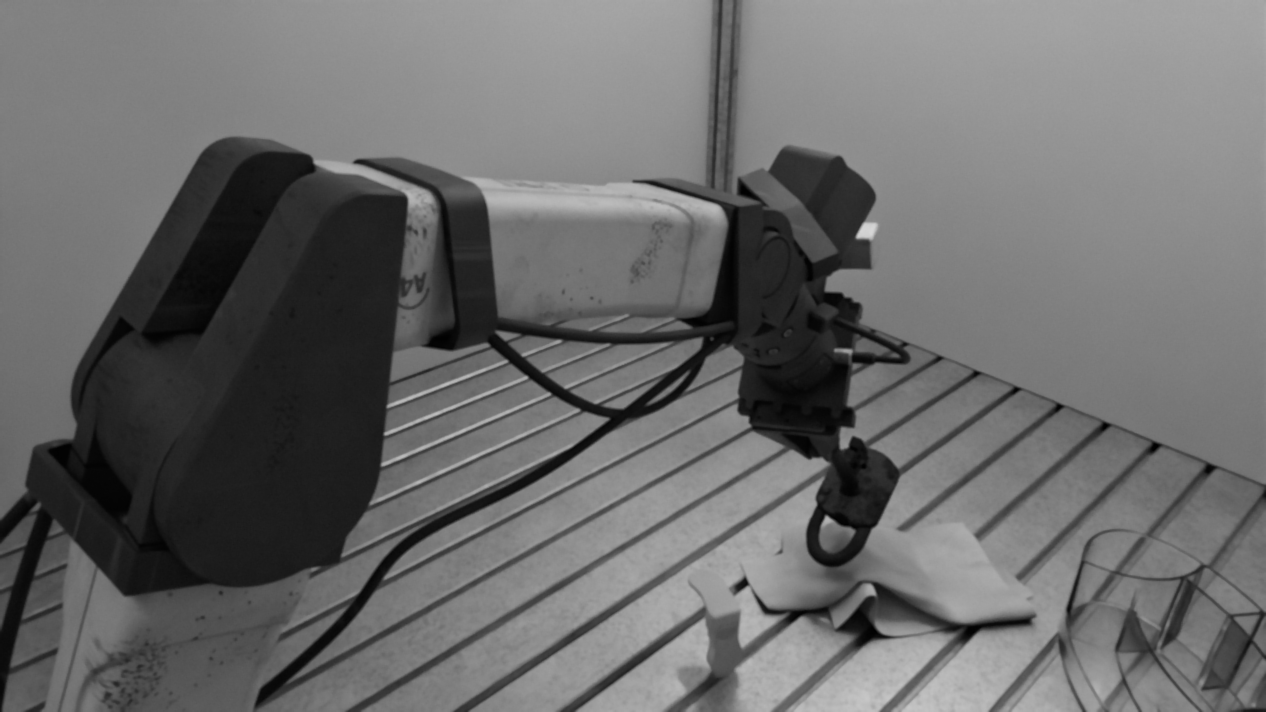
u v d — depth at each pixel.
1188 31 0.786
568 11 1.022
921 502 0.826
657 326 1.184
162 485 0.221
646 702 0.616
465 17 0.934
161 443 0.228
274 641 0.279
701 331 0.372
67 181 0.738
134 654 0.243
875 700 0.618
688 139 1.239
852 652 0.673
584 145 1.110
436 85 0.938
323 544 0.258
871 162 1.091
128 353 0.261
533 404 0.998
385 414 0.259
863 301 1.170
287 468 0.240
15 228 0.725
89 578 0.256
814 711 0.609
